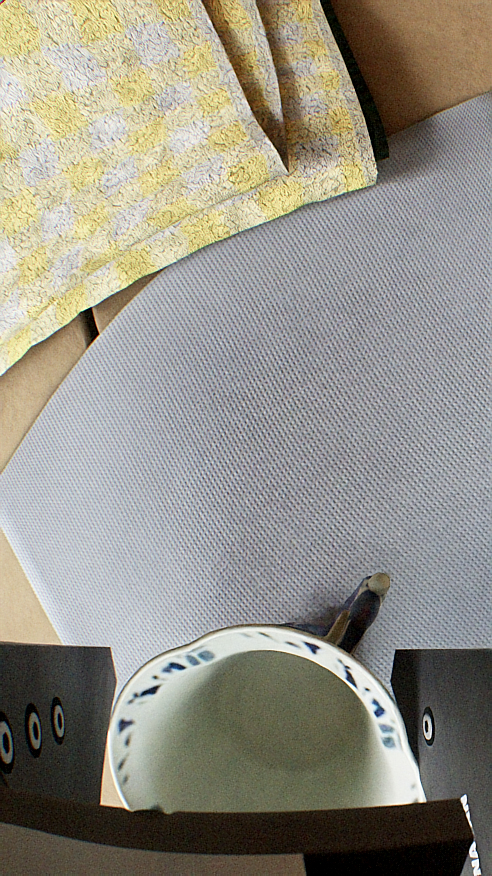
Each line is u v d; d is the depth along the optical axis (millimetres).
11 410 155
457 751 108
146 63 124
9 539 159
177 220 144
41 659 73
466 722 104
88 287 145
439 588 192
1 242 123
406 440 185
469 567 193
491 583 195
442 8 163
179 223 148
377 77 166
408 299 180
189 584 176
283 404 176
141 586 172
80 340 159
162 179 134
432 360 183
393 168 172
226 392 172
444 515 190
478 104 173
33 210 124
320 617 186
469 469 190
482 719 97
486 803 95
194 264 163
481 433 189
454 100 174
